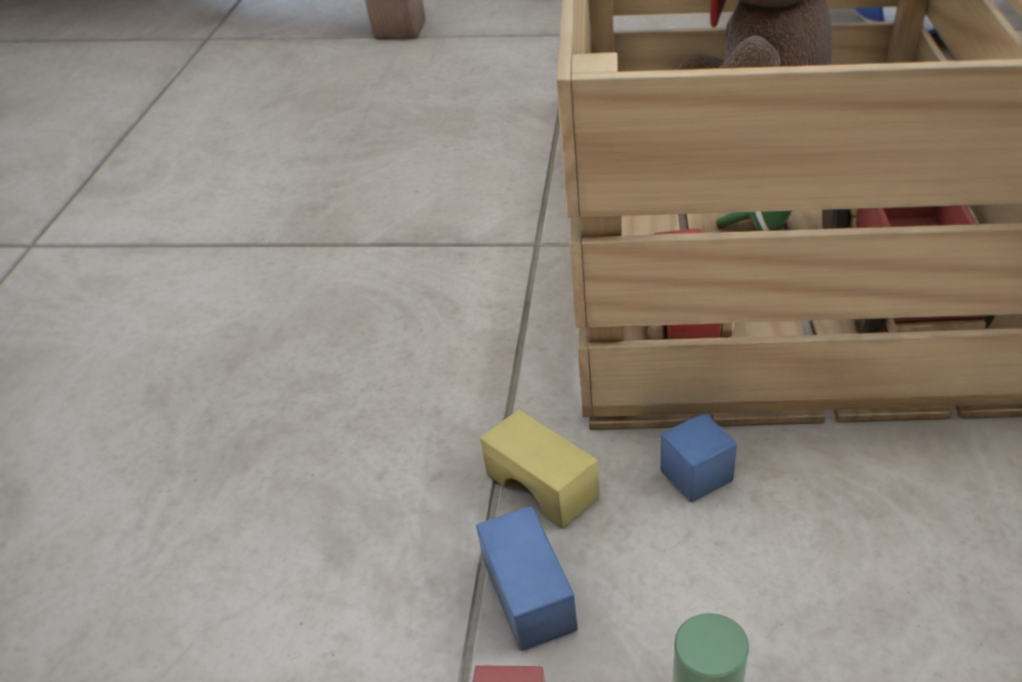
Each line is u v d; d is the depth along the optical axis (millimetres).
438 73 1005
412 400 636
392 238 779
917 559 531
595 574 529
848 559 532
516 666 448
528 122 920
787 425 610
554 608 478
